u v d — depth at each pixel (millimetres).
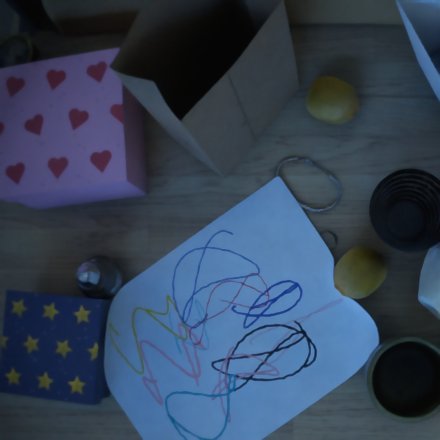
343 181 841
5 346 759
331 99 803
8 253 832
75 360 758
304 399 822
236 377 824
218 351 826
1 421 819
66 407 821
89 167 737
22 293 763
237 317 828
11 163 737
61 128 740
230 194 839
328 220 837
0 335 826
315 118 845
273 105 809
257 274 831
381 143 844
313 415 823
